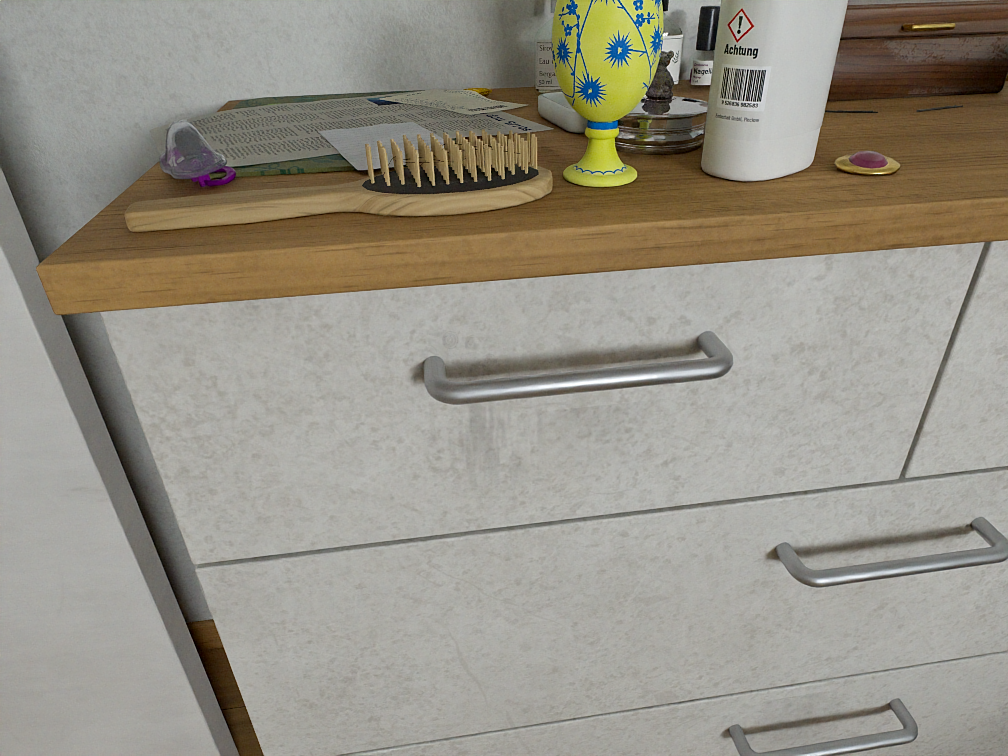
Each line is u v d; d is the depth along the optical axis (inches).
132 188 16.25
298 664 19.43
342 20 26.13
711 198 14.63
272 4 25.53
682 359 15.92
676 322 15.37
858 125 20.53
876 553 20.71
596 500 17.84
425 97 25.38
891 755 27.57
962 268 15.76
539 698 22.00
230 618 18.09
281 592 17.88
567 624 20.28
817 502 19.14
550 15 27.11
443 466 16.51
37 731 30.66
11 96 25.81
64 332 22.41
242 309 13.69
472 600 19.13
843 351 16.50
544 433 16.45
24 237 20.64
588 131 15.42
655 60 14.23
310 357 14.46
